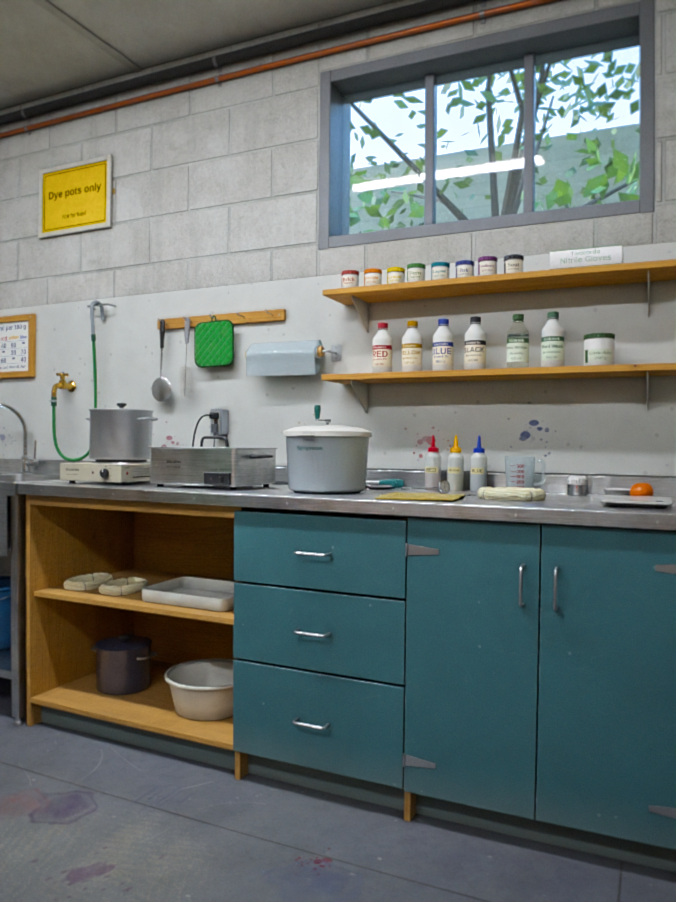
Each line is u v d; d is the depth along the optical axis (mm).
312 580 2018
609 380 2234
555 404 2304
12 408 3211
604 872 1688
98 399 3127
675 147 2149
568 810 1725
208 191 2876
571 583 1720
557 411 2302
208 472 2266
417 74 2583
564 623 1727
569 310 2283
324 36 2614
